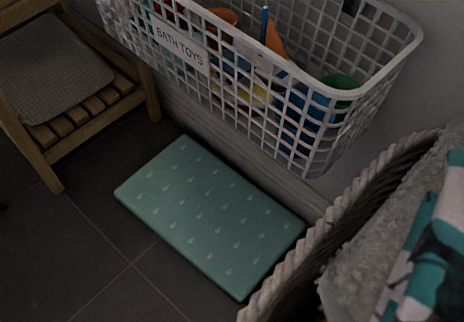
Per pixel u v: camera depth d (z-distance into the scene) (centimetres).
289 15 50.3
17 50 77.5
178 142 91.9
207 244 79.8
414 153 39.8
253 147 83.3
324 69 55.2
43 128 75.5
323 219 31.5
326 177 73.6
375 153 60.2
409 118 51.1
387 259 25.8
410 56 44.6
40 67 76.7
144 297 75.2
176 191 85.0
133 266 78.1
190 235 80.2
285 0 51.0
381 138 57.1
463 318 19.1
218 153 94.5
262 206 86.5
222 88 44.0
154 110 94.0
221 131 86.5
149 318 73.2
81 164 88.2
